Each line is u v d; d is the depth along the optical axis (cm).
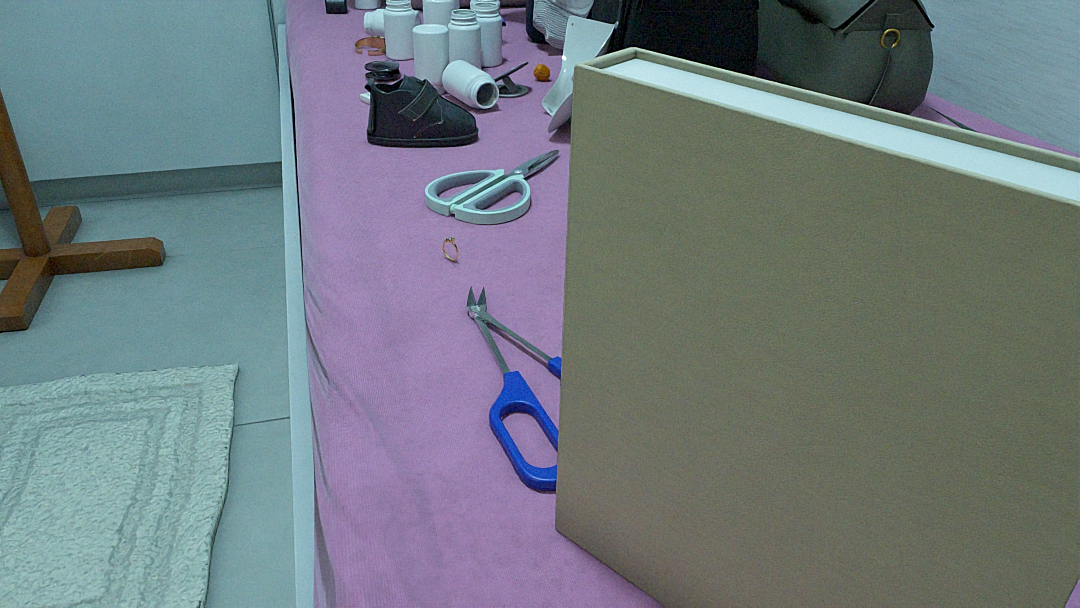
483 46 126.1
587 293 40.1
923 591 33.1
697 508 40.4
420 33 111.5
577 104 36.1
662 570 44.0
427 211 85.4
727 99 33.1
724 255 33.8
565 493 47.4
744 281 33.5
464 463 54.1
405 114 97.5
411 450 54.8
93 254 171.6
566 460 46.2
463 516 50.2
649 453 41.3
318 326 68.8
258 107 196.7
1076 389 26.3
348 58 130.6
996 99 119.9
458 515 50.3
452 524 49.6
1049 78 110.9
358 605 44.0
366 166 94.7
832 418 33.1
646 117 33.9
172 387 139.5
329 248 77.3
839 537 35.0
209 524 113.5
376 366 61.9
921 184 27.3
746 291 33.7
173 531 113.3
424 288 72.5
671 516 41.9
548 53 135.2
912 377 30.1
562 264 76.6
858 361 31.3
